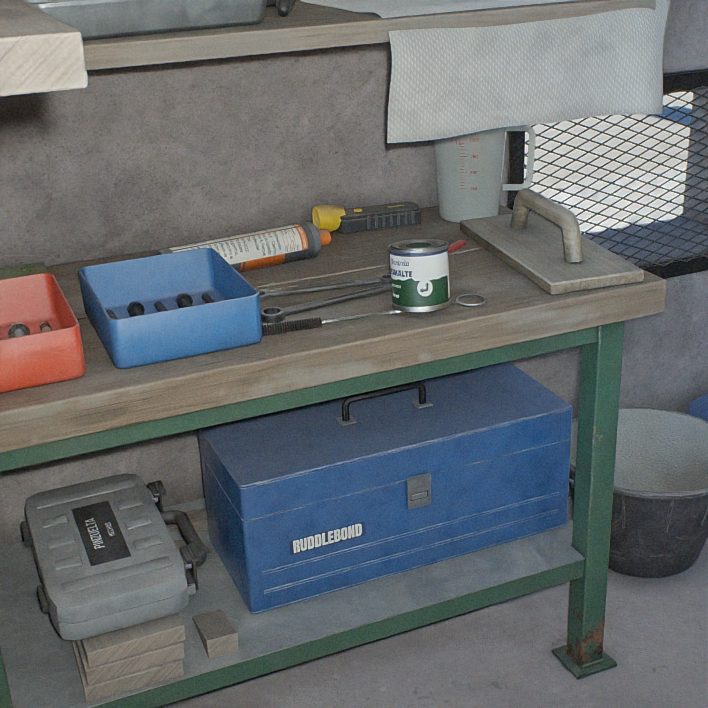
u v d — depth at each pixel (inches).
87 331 50.24
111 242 60.61
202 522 64.23
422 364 51.43
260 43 43.97
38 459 45.41
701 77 72.26
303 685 63.21
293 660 54.82
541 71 48.72
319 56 61.57
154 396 44.93
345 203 65.48
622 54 50.29
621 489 67.05
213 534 62.14
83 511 57.73
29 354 43.94
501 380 63.91
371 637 56.35
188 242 62.41
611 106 51.37
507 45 47.93
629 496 66.86
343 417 59.46
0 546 64.49
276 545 55.75
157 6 43.22
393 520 58.21
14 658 54.29
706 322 80.72
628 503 67.75
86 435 45.88
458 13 46.98
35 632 56.14
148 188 60.36
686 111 206.12
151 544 54.41
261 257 56.65
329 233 58.94
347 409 59.24
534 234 59.35
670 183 158.49
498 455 59.51
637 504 67.51
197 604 57.82
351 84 62.93
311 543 56.59
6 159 56.82
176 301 51.91
